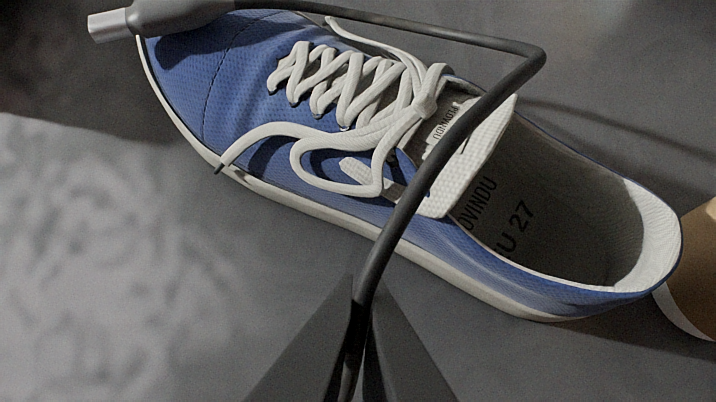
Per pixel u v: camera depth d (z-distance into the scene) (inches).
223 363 6.72
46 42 7.88
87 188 7.29
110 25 6.31
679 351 7.22
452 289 7.24
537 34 8.65
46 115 7.57
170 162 7.49
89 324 6.71
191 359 6.71
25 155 7.36
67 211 7.13
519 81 3.95
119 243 7.05
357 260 7.27
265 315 6.94
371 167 5.49
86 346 6.66
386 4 8.60
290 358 2.95
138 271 6.95
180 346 6.75
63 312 6.76
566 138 8.10
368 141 5.45
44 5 8.11
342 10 6.81
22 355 6.54
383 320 3.41
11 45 7.86
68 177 7.31
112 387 6.54
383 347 3.14
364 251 7.31
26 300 6.74
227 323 6.88
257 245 7.22
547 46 8.59
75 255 7.00
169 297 6.92
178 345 6.75
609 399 6.95
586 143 8.10
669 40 8.82
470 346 7.03
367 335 3.84
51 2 8.14
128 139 7.55
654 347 7.21
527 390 6.91
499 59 8.45
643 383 7.05
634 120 8.29
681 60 8.71
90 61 7.88
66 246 7.02
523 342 7.10
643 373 7.09
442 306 7.16
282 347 6.84
